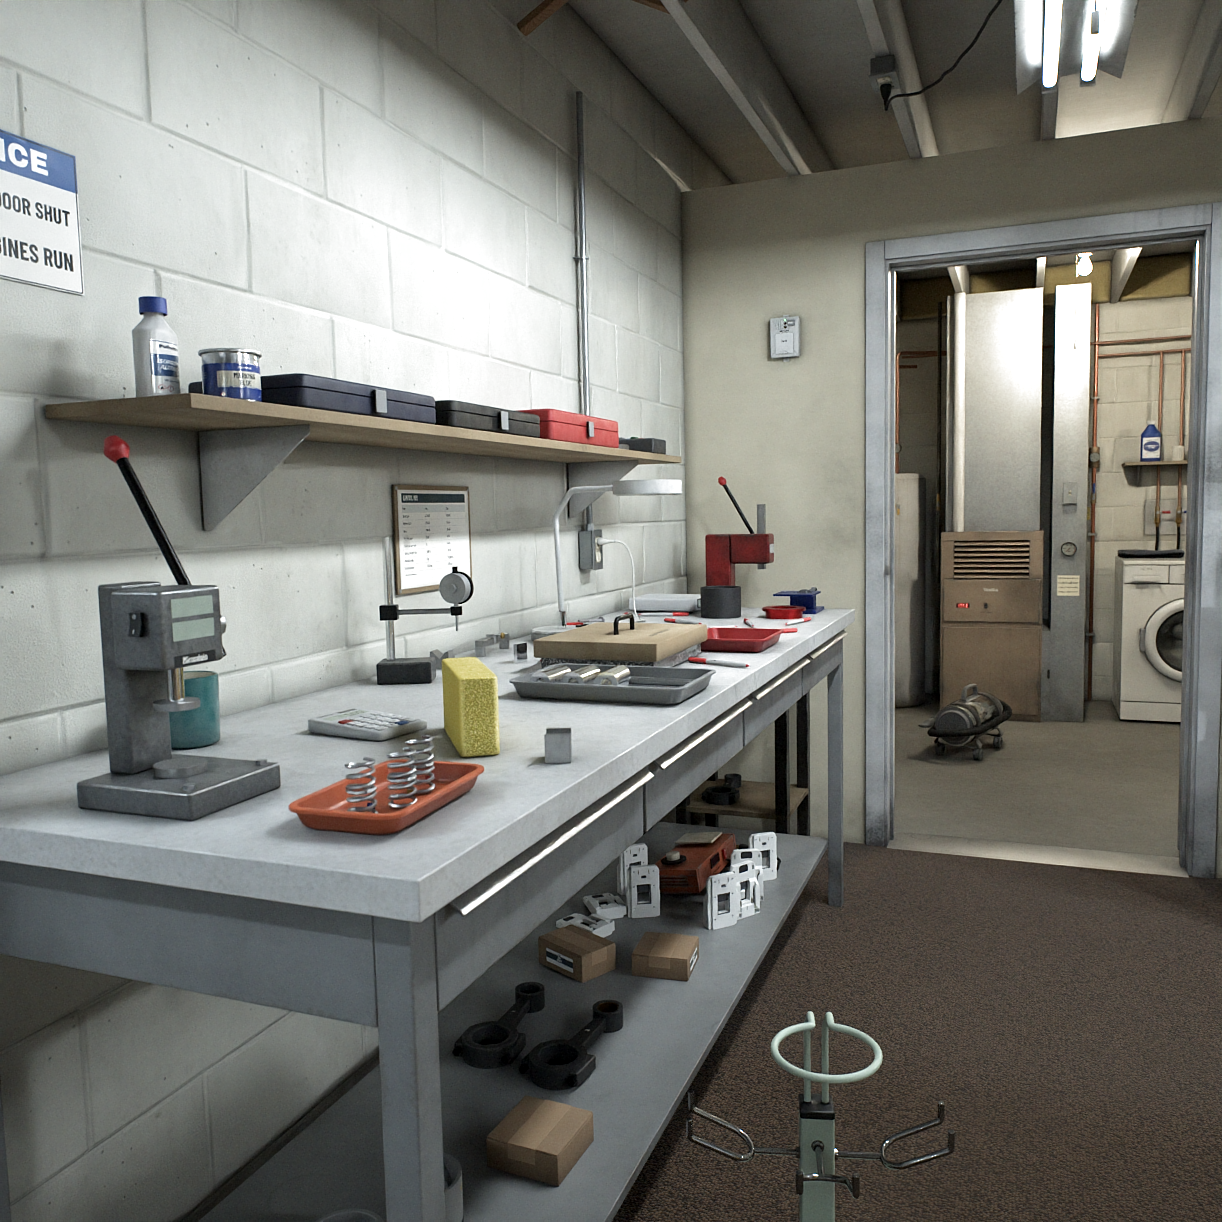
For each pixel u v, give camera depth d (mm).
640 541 3388
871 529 3578
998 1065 2223
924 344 6444
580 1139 1615
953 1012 2459
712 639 2216
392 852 949
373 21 1983
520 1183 1560
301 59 1787
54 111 1337
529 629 2639
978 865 3453
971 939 2868
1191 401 3381
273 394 1457
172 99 1520
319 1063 1869
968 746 4889
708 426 3772
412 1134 939
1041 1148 1935
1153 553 5740
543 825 1102
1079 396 5507
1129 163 3199
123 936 1052
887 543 3574
